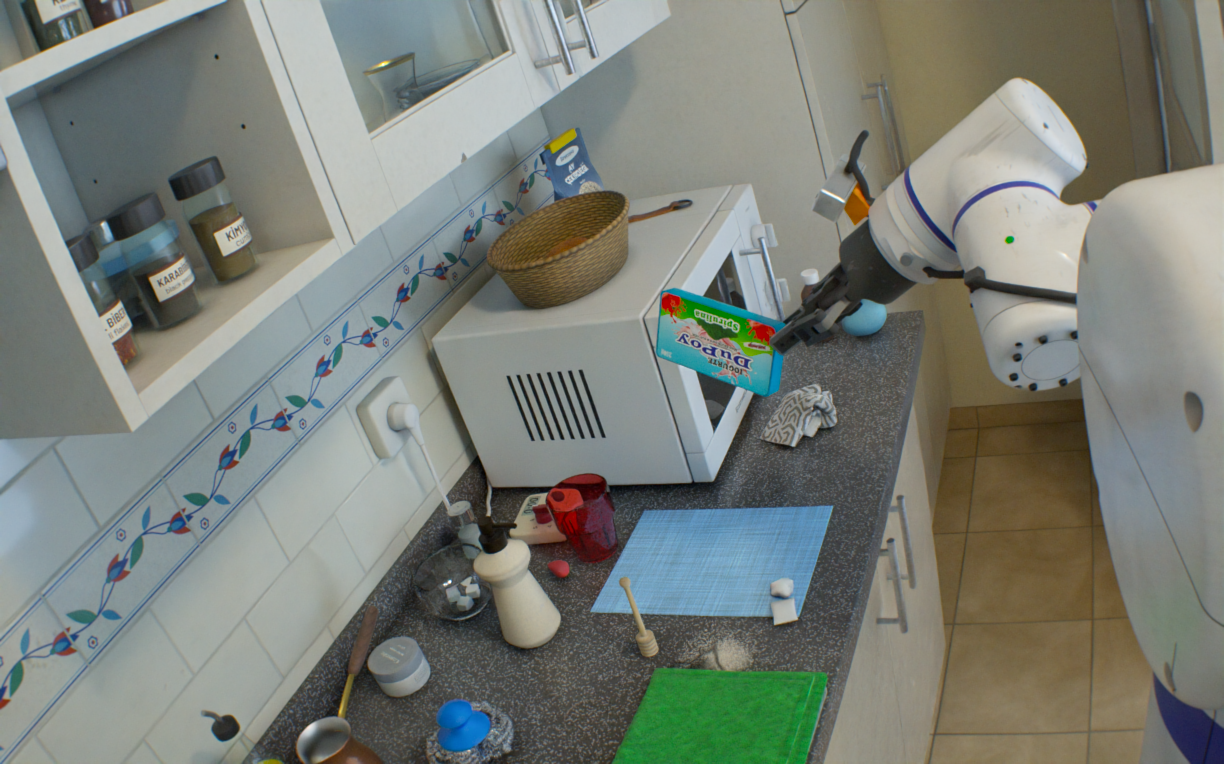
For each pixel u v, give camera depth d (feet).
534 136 5.798
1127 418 0.728
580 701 3.536
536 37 3.677
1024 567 7.374
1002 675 6.513
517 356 4.472
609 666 3.660
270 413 3.813
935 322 8.410
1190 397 0.565
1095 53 6.995
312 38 2.570
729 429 4.659
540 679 3.704
